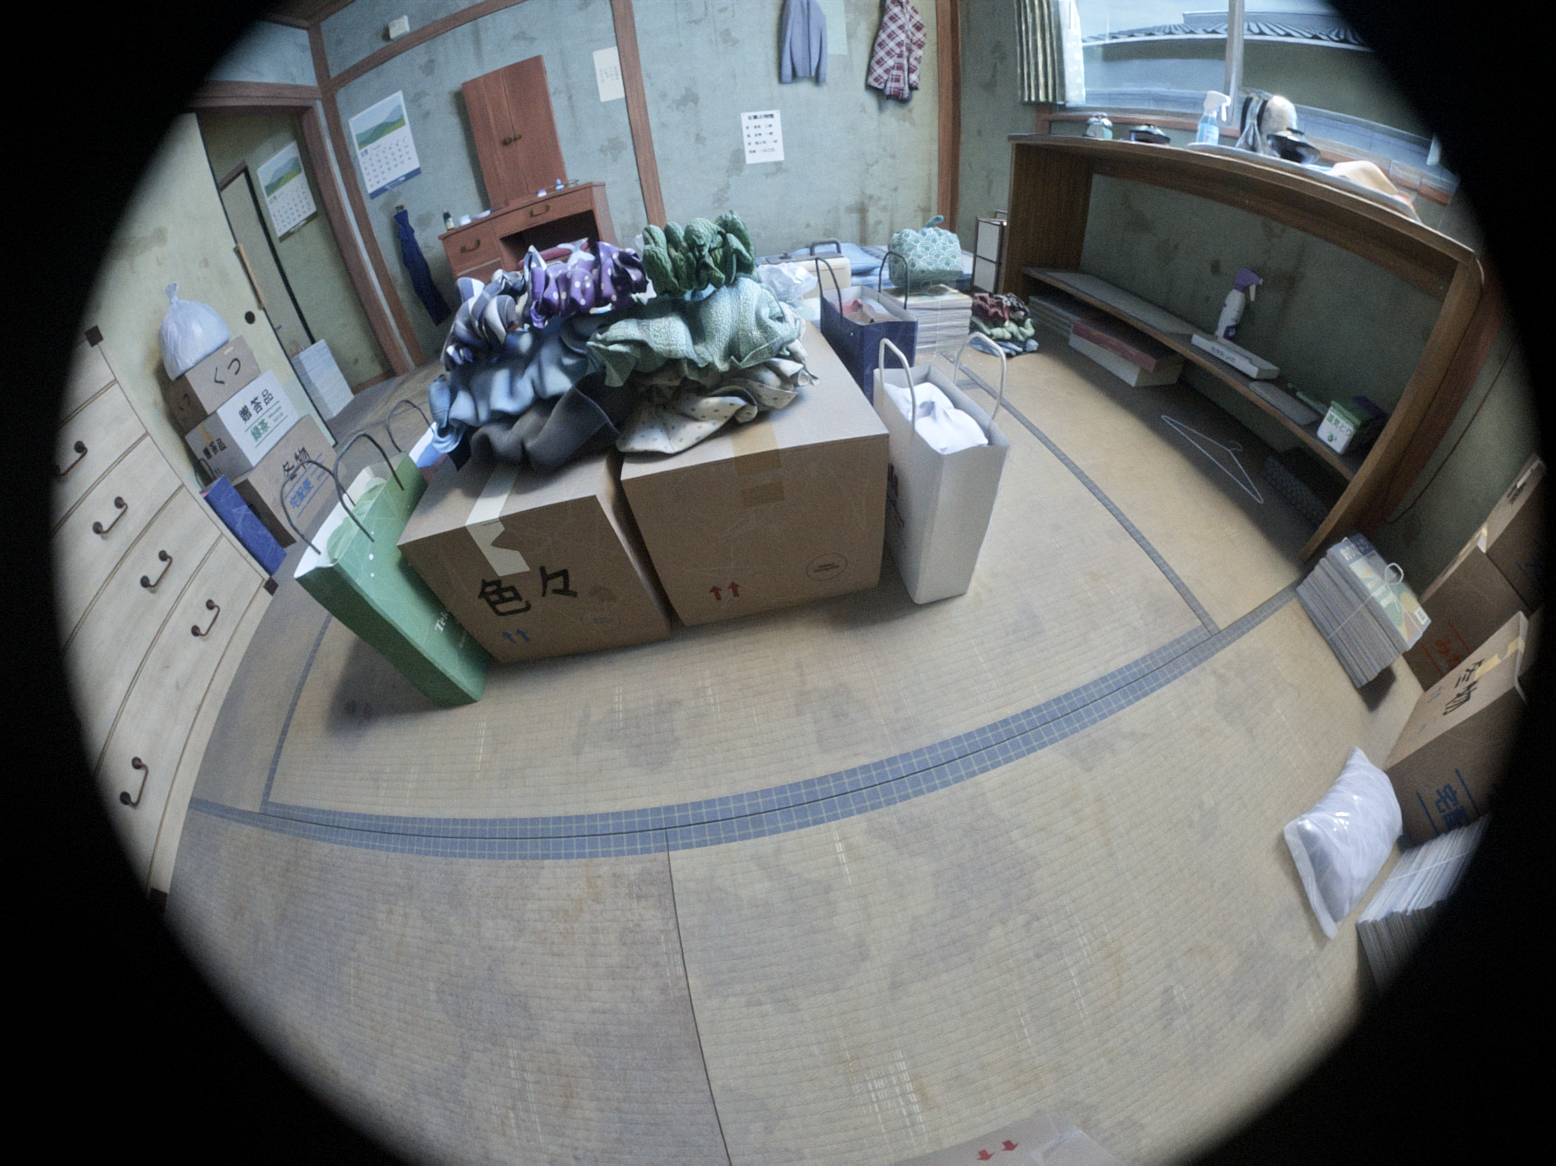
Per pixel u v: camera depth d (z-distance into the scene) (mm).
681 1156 169
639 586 568
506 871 410
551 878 411
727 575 612
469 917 356
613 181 1862
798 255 1413
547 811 476
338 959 251
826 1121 207
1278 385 772
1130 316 1066
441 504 488
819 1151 179
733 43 1462
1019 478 882
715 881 420
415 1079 164
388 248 1643
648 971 338
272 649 654
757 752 537
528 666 642
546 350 461
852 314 720
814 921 383
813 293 1417
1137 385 1172
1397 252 333
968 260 2028
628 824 469
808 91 1720
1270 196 579
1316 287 618
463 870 401
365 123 1101
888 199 2238
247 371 766
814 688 598
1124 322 1288
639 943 362
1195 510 770
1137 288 1292
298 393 1225
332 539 411
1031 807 446
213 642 538
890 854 432
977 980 311
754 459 495
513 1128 156
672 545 555
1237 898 283
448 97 1225
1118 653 575
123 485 294
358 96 973
